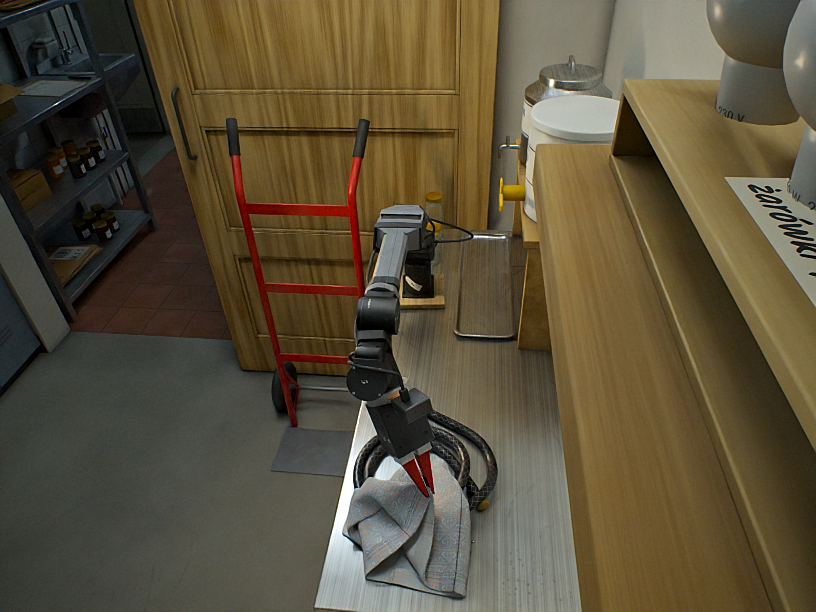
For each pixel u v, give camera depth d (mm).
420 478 887
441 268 1527
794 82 153
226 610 1686
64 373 2505
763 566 125
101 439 2208
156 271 3111
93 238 3176
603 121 1016
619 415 164
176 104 1724
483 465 1033
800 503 134
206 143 1836
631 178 267
